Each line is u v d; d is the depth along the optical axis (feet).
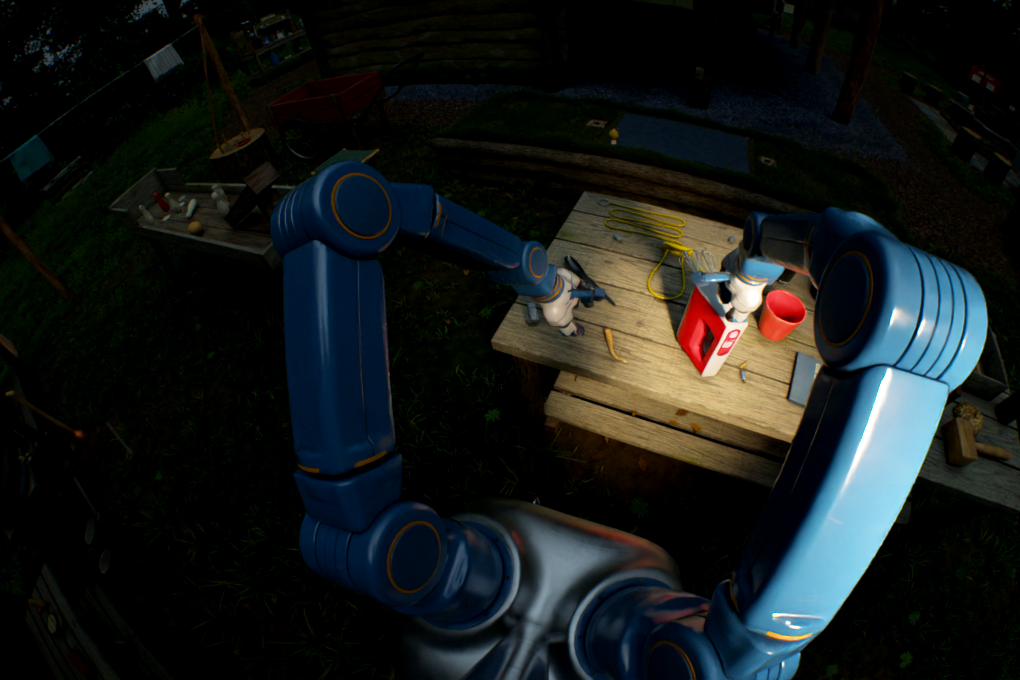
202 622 3.982
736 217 6.589
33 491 3.694
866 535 0.599
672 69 13.322
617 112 7.937
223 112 17.788
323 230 0.987
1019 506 1.674
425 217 1.334
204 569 4.441
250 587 4.151
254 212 5.611
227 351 6.673
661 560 1.602
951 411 2.325
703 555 4.174
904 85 14.488
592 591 1.449
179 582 4.307
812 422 0.738
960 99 12.580
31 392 6.929
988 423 2.167
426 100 12.457
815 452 0.692
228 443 5.540
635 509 4.599
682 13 21.485
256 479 5.223
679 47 15.843
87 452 5.677
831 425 0.656
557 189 7.863
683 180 6.521
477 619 1.427
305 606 4.183
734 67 13.906
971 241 6.772
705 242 3.649
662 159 6.633
